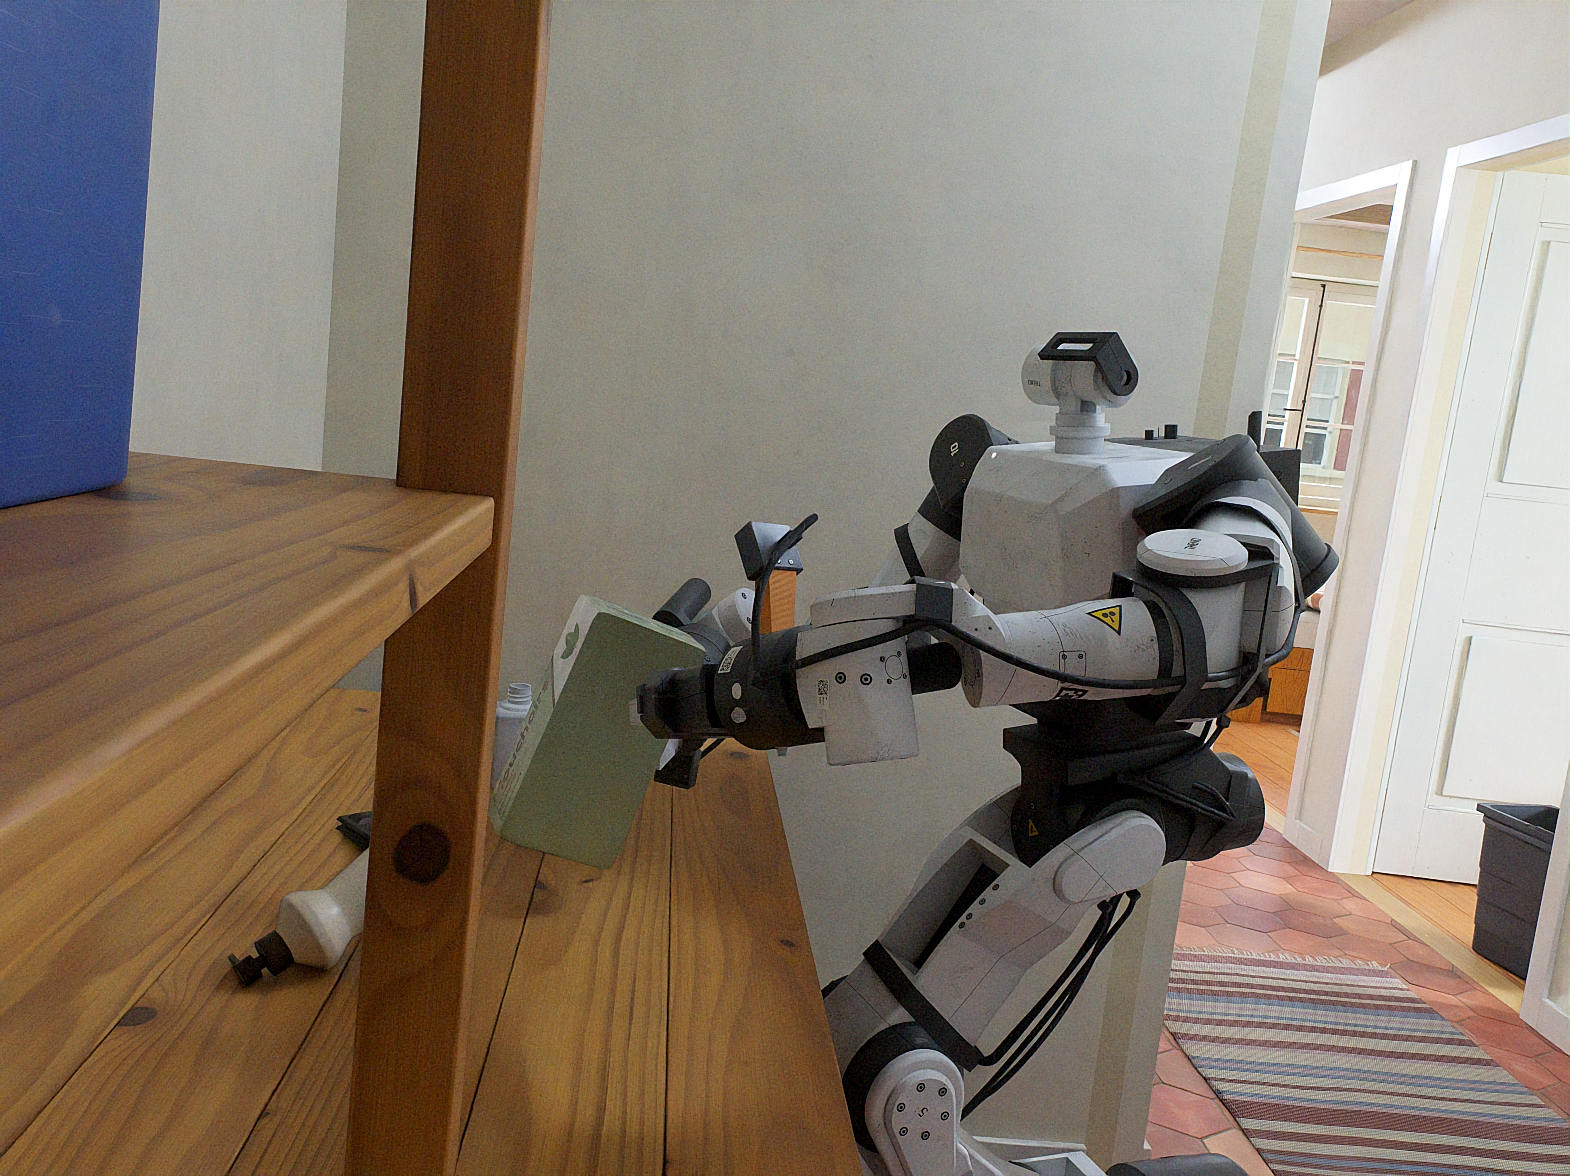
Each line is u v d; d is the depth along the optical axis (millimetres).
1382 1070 2757
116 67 405
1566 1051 2958
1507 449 3853
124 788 187
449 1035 586
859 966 1482
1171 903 2157
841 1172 866
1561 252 3771
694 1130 894
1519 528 3876
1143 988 2176
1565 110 3306
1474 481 3861
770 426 1996
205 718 218
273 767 1534
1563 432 3839
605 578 2013
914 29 1924
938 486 1603
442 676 562
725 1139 888
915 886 1501
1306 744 4203
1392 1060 2807
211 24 1376
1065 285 1995
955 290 1984
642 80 1909
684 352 1970
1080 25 1940
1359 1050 2834
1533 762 3974
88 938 1075
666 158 1927
